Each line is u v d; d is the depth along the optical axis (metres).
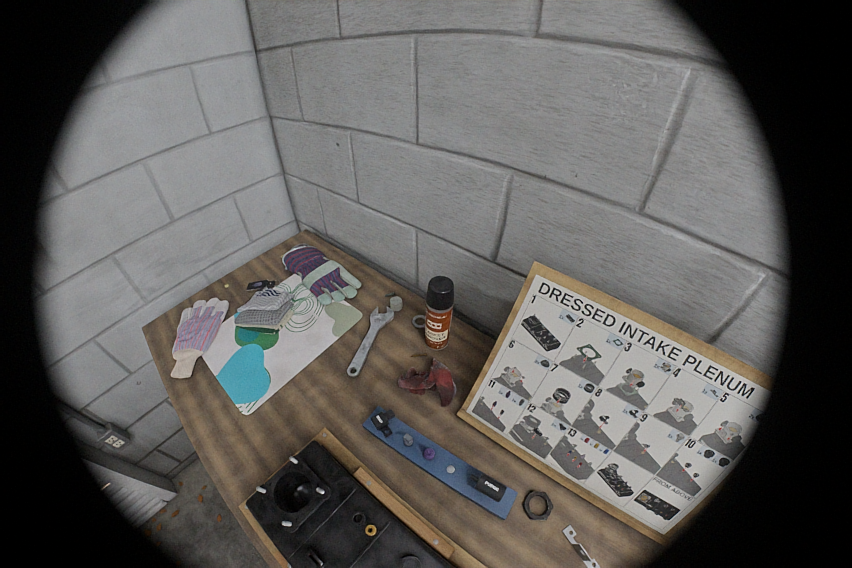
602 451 0.399
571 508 0.404
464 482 0.439
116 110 0.524
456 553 0.360
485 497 0.418
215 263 0.925
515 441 0.484
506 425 0.493
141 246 0.704
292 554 0.309
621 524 0.372
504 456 0.483
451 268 0.686
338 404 0.567
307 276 0.808
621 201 0.368
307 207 1.005
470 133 0.469
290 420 0.537
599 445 0.402
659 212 0.338
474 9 0.345
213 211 0.845
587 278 0.467
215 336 0.675
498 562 0.354
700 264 0.328
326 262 0.847
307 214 1.034
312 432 0.521
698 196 0.294
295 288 0.818
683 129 0.270
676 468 0.334
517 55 0.350
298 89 0.694
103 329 0.684
